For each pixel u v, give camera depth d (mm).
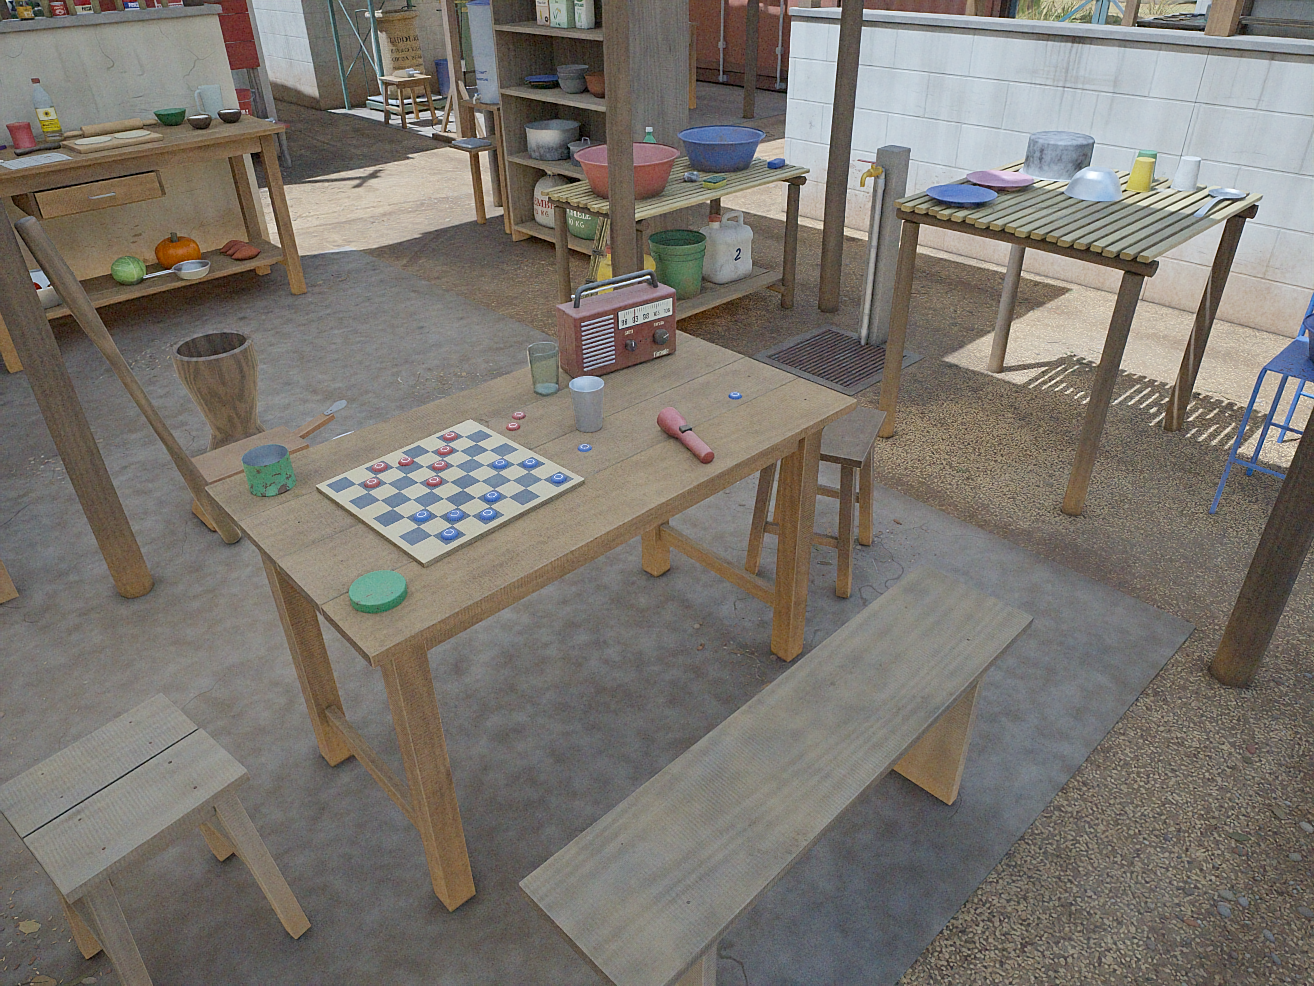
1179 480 3084
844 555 2518
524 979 1668
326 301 4691
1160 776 2034
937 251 5201
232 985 1666
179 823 1449
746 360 2193
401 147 7893
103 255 4617
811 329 4259
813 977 1661
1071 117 4418
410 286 4856
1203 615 2494
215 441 3271
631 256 3401
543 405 2012
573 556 1560
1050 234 2604
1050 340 4103
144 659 2419
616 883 1343
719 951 1707
